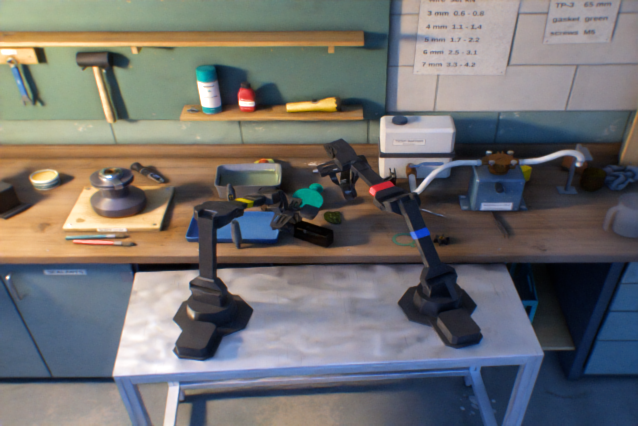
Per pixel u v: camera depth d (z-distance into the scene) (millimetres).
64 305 2610
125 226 2479
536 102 2728
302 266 2405
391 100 2724
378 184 2187
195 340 2061
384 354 2077
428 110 2756
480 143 2857
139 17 2464
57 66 2604
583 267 2761
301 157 2885
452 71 2629
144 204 2549
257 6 2432
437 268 2140
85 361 2861
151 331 2161
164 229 2495
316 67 2599
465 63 2605
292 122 2799
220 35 2465
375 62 2583
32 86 2665
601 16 2472
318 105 2633
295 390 2947
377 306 2242
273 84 2652
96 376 2936
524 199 2629
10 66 2605
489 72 2631
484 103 2732
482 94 2703
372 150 2860
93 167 2832
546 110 2754
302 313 2219
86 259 2392
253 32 2486
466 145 2845
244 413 2854
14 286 2485
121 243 2411
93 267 2463
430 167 2701
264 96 2689
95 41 2426
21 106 2729
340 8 2436
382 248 2398
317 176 2768
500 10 2457
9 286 2536
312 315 2211
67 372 2916
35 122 2807
